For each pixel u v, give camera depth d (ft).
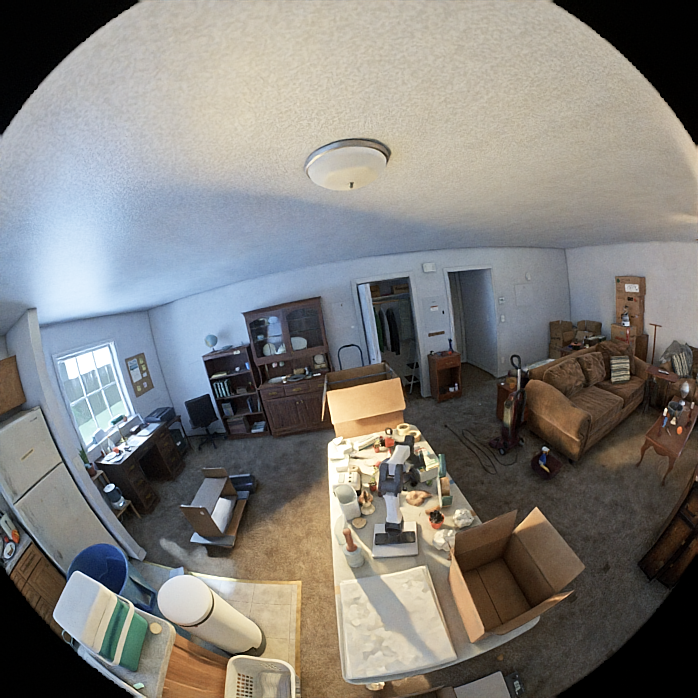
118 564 2.439
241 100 1.194
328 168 2.460
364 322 12.690
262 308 10.991
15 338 2.468
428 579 2.320
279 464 9.817
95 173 1.105
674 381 3.441
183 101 0.937
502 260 12.612
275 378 12.377
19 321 2.430
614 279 8.942
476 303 15.285
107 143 0.873
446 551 2.794
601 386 6.899
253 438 12.298
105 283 4.317
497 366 13.866
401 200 4.495
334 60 0.940
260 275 11.586
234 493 7.191
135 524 5.650
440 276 12.557
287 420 11.886
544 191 3.485
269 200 3.504
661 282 5.203
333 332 12.718
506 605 1.509
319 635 2.816
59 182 0.802
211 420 11.590
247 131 1.654
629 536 1.921
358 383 8.503
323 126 1.852
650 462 3.262
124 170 1.360
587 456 5.502
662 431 2.991
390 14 0.454
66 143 0.495
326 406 11.888
